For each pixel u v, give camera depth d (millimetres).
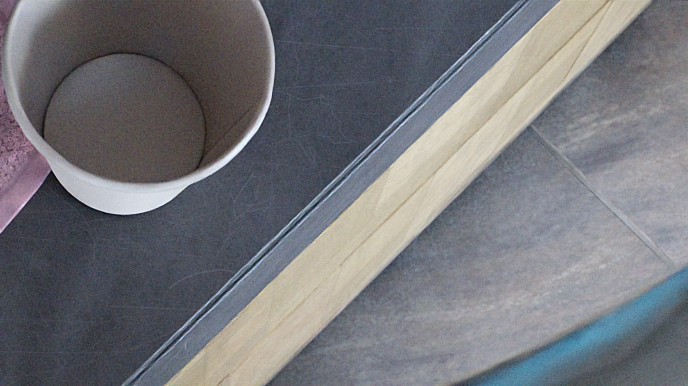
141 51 693
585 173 1652
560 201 1644
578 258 1632
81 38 668
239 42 630
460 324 1609
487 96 1171
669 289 298
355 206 1068
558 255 1631
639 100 1674
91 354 676
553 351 292
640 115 1670
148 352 678
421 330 1605
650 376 270
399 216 1318
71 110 686
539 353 294
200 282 686
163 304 683
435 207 1495
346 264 1284
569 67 1482
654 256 1637
